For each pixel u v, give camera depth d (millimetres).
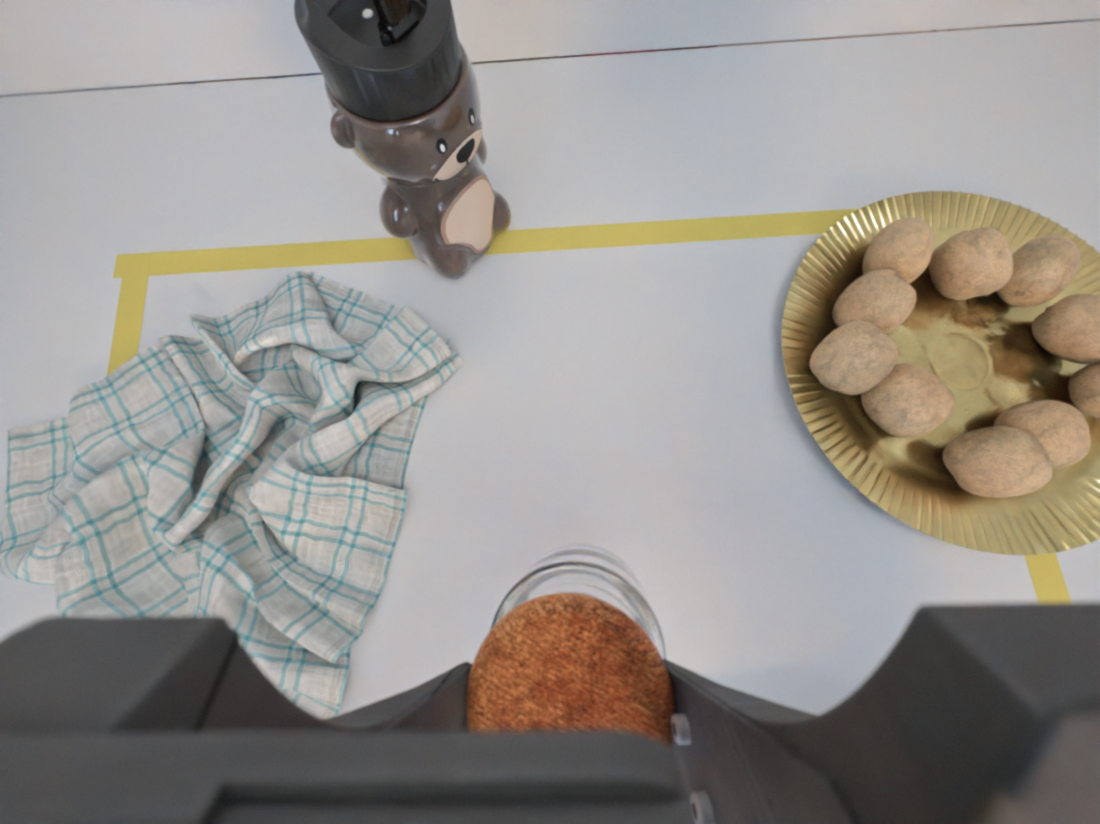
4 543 319
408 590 318
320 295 371
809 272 357
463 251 348
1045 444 299
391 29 209
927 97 409
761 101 411
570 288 370
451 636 311
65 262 383
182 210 393
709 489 331
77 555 285
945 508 318
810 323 351
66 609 279
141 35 383
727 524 325
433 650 309
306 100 418
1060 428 296
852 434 333
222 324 365
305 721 55
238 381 333
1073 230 376
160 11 367
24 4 356
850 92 412
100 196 397
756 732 72
